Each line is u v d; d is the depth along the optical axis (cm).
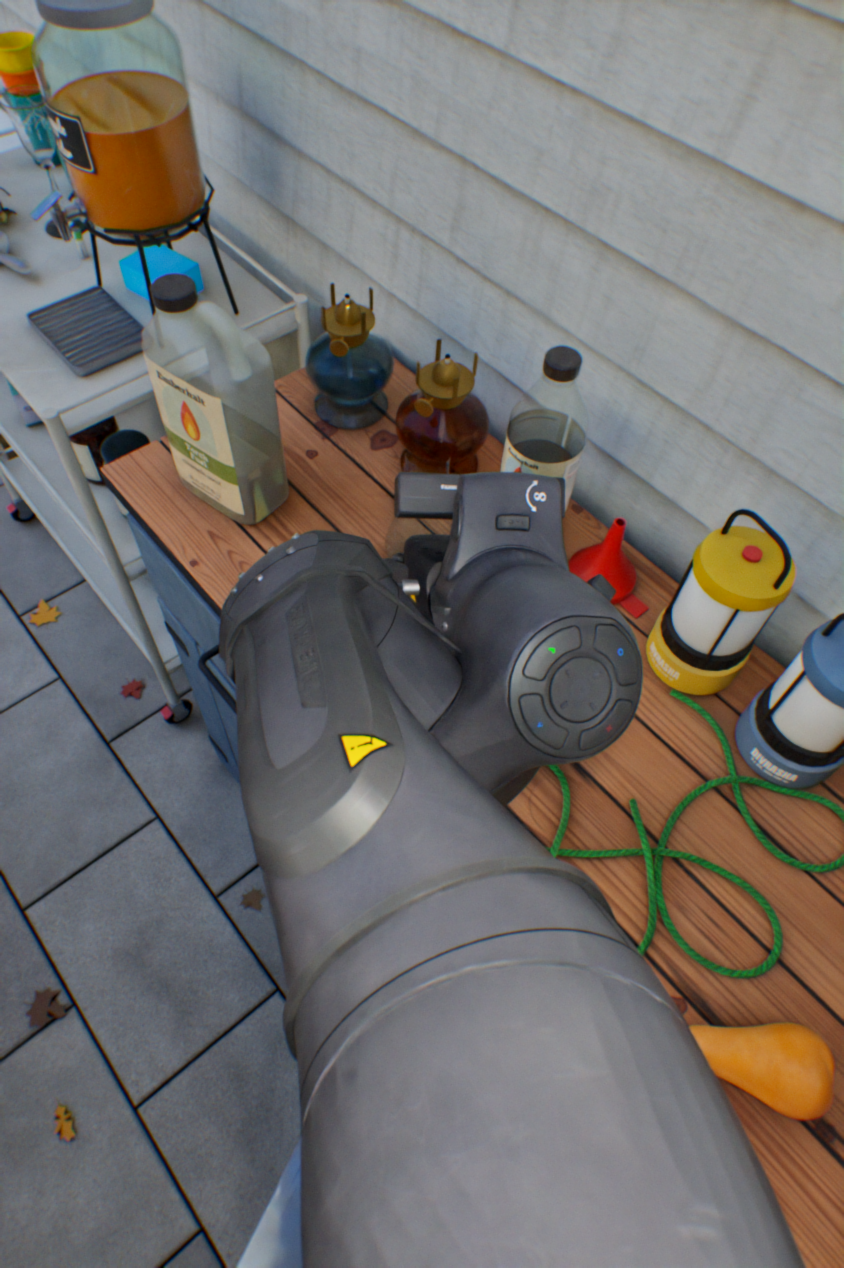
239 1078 145.8
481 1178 15.2
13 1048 147.9
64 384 119.7
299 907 24.3
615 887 76.3
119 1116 142.2
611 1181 14.8
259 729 30.0
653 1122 16.1
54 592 204.5
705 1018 70.5
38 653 194.4
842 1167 64.4
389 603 41.3
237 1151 139.7
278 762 27.6
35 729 183.3
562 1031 17.8
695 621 80.2
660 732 85.5
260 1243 70.8
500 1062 17.2
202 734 183.5
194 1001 152.7
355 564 40.0
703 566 76.0
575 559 95.6
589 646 38.0
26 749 180.5
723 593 74.9
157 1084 145.0
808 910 75.6
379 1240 15.3
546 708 37.9
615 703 38.8
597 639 38.1
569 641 37.7
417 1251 14.7
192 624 109.3
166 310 82.1
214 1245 132.7
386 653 40.5
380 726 26.5
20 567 208.6
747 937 74.1
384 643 40.5
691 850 78.5
